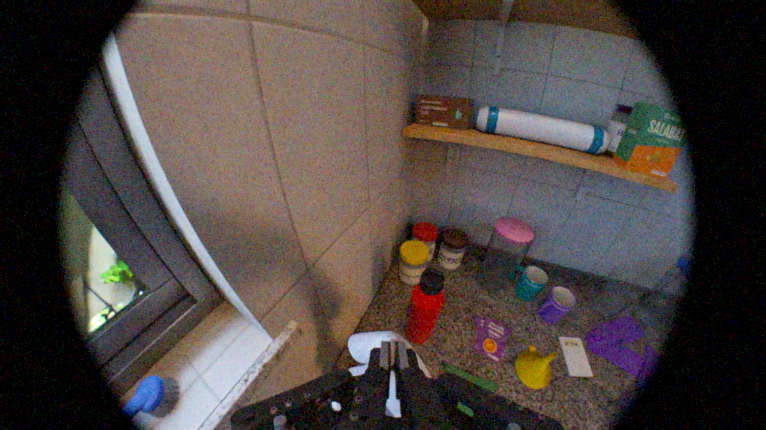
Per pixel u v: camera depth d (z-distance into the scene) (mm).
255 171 180
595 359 383
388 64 360
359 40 261
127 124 117
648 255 444
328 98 243
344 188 334
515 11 318
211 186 144
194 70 107
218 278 196
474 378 406
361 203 403
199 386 182
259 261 207
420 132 444
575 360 392
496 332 496
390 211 578
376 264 577
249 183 177
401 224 725
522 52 402
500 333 492
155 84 89
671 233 380
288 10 152
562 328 478
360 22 250
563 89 398
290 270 257
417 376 90
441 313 572
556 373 382
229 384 191
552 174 514
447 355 467
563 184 510
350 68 264
